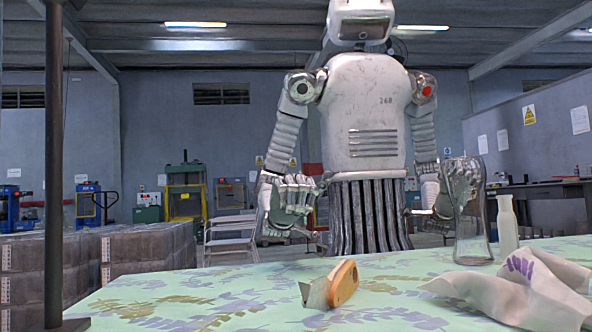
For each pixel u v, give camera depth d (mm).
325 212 7878
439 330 379
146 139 9808
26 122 9408
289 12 7624
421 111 1209
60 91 457
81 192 8548
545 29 8612
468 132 6297
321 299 452
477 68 11038
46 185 439
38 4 5849
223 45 8242
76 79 9661
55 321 426
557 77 11947
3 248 2287
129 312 518
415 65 11228
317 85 1084
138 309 531
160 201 9466
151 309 527
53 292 428
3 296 2258
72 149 9505
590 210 3508
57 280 432
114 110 9638
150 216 9031
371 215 1065
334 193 1136
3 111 9354
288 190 708
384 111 1103
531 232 4427
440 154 11041
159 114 9928
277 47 8427
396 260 804
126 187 9605
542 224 4859
